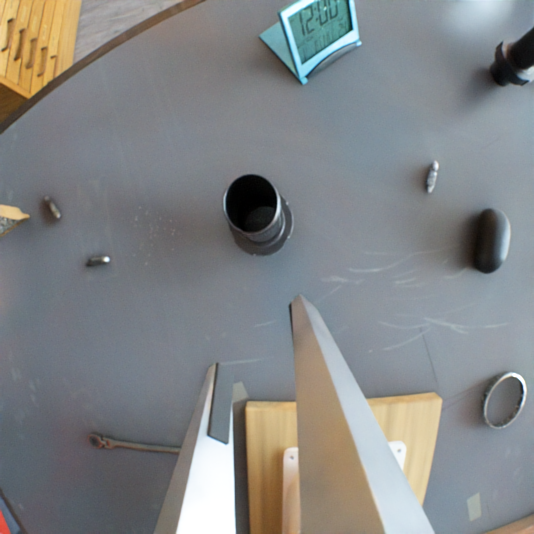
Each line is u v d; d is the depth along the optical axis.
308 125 0.270
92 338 0.290
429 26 0.258
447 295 0.270
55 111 0.282
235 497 0.289
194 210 0.279
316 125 0.270
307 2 0.205
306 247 0.275
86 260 0.280
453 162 0.264
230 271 0.279
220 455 0.091
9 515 1.215
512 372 0.264
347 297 0.275
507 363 0.269
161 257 0.282
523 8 0.247
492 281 0.267
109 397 0.292
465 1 0.253
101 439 0.289
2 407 0.303
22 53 0.755
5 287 0.294
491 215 0.241
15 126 0.286
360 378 0.277
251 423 0.266
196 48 0.272
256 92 0.271
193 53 0.273
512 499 0.274
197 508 0.072
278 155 0.273
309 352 0.076
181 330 0.284
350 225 0.272
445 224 0.267
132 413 0.291
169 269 0.282
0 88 0.742
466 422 0.274
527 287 0.264
